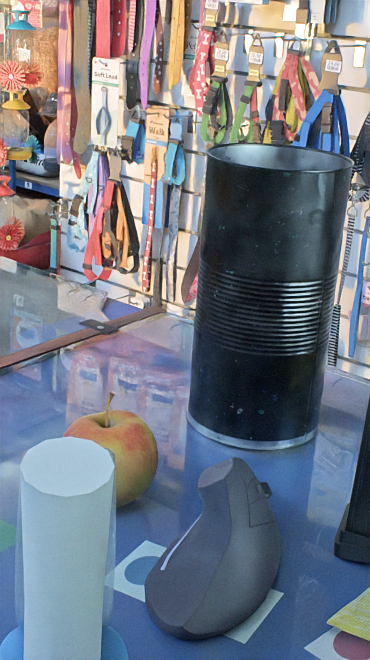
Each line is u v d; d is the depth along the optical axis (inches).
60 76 94.21
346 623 19.08
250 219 23.87
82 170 99.68
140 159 91.15
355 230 81.67
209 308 25.47
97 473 12.47
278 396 25.50
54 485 12.19
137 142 90.45
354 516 21.04
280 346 24.96
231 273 24.58
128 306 37.37
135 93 91.17
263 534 19.41
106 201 91.98
